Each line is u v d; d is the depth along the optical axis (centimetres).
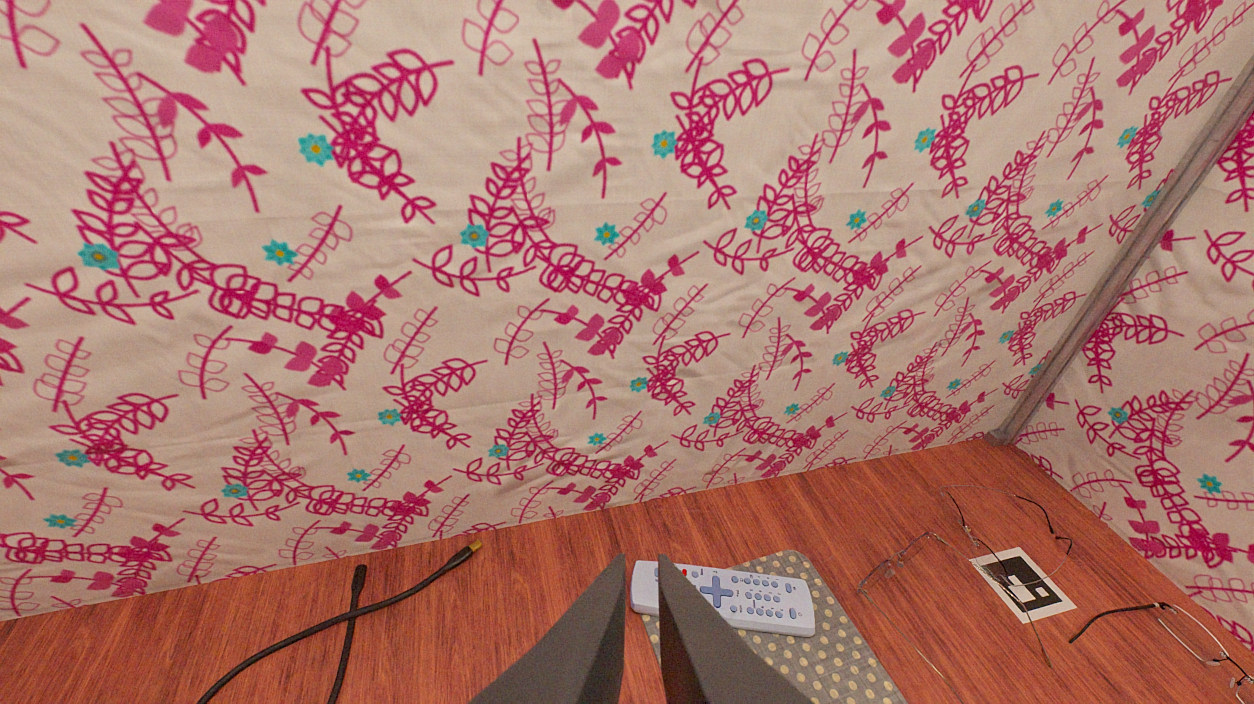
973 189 50.2
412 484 54.0
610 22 34.2
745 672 7.4
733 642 8.2
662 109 38.3
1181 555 60.2
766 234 47.1
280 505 51.1
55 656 48.4
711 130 40.2
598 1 33.3
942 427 74.1
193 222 34.8
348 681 48.2
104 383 39.6
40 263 33.9
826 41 38.5
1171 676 52.8
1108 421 65.9
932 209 50.4
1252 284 52.3
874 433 70.5
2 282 33.9
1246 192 52.0
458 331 44.8
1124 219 58.3
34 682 46.7
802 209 46.5
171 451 44.5
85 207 32.7
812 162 44.0
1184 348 58.0
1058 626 56.3
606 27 34.3
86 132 30.6
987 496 70.0
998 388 71.9
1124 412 64.2
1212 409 56.3
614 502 64.6
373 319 42.1
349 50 31.5
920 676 51.4
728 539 62.4
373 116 33.8
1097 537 65.7
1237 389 54.2
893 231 50.7
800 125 41.8
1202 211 55.3
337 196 36.1
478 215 39.4
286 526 52.9
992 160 48.8
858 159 45.0
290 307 39.8
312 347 42.2
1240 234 52.8
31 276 34.2
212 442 45.0
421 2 31.1
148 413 41.9
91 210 32.9
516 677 7.3
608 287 46.1
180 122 31.4
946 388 68.7
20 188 31.3
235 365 41.4
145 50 29.2
